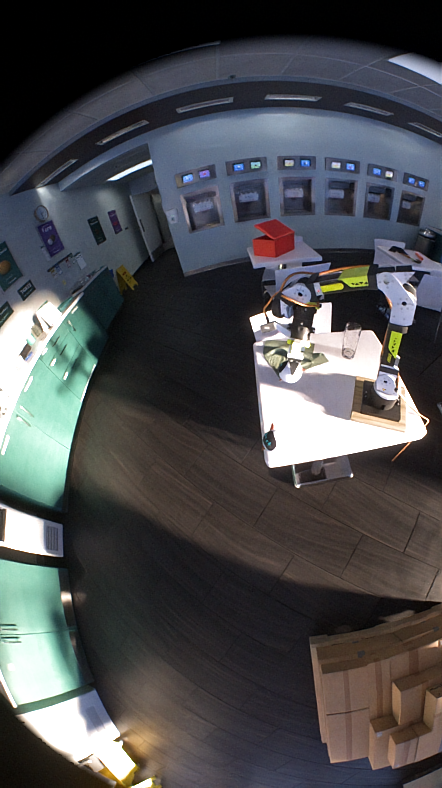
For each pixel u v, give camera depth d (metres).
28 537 0.764
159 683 0.691
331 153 1.623
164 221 5.063
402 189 2.171
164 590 1.071
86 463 1.503
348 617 1.000
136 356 2.125
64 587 0.885
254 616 1.022
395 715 0.377
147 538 1.234
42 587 0.668
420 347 2.013
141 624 0.925
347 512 1.313
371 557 1.170
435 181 1.860
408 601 1.008
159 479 1.440
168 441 1.586
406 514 1.279
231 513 1.332
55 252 1.207
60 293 1.578
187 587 1.094
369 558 1.168
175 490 1.403
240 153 1.475
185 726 0.488
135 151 0.880
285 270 1.317
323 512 1.320
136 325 2.481
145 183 2.571
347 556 1.184
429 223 2.783
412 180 1.947
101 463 1.503
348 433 0.715
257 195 2.329
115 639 0.819
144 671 0.724
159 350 2.128
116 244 2.738
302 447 0.697
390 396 0.662
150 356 2.094
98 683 0.522
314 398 0.784
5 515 0.599
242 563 1.182
